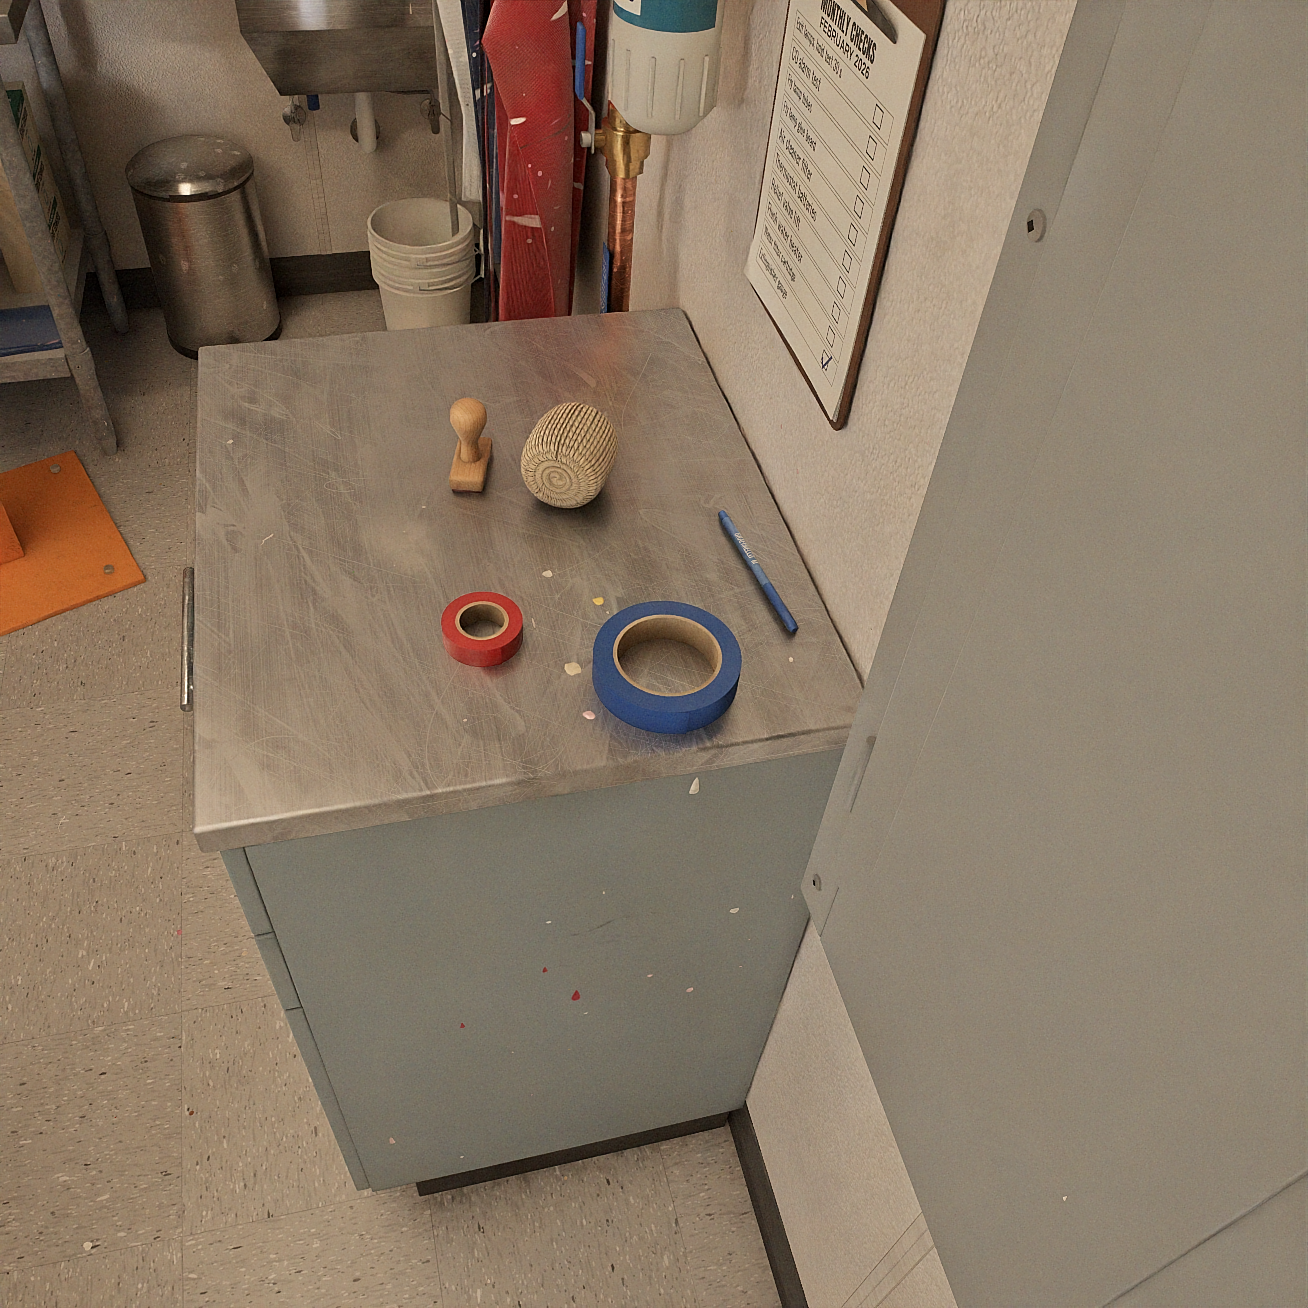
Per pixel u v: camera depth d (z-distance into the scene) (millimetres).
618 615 895
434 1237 1432
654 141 1268
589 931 1018
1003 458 426
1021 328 401
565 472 966
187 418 2468
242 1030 1590
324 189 2642
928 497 497
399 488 1012
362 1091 1152
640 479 1044
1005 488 427
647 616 896
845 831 640
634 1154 1519
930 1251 932
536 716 855
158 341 2647
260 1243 1410
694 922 1056
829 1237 1201
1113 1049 403
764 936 1115
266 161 2561
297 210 2663
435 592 931
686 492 1036
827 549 944
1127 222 338
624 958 1075
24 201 1945
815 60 809
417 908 918
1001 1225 513
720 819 933
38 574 2116
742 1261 1440
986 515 443
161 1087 1528
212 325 2537
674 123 931
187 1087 1531
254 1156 1479
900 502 800
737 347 1093
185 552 2199
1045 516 400
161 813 1812
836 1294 1204
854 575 897
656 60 892
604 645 873
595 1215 1464
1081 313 367
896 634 549
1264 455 296
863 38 734
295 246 2726
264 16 2005
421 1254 1417
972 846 489
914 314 741
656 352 1180
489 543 974
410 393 1104
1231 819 328
